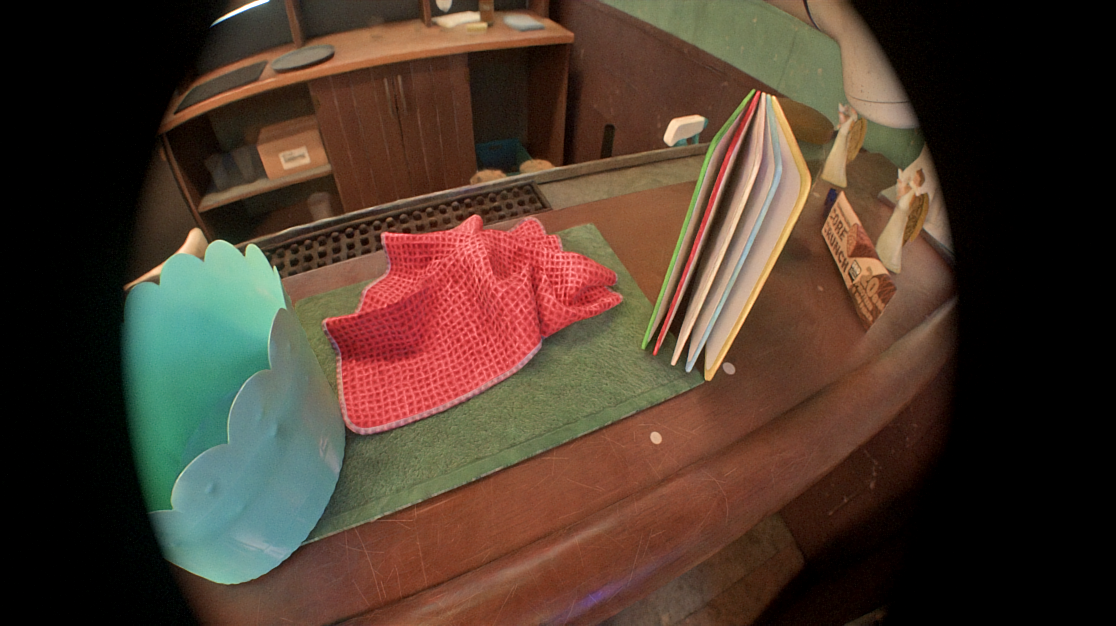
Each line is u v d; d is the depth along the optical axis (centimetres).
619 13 154.7
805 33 84.4
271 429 19.8
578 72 201.1
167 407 26.6
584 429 31.3
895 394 32.2
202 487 16.0
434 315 36.4
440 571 24.9
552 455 30.3
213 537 17.8
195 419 29.4
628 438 31.4
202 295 26.7
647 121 157.1
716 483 26.7
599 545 24.1
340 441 28.4
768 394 34.3
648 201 53.5
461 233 40.1
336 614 22.8
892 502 88.3
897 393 32.3
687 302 41.3
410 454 29.5
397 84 159.1
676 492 26.6
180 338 26.8
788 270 45.5
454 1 192.2
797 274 45.2
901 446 84.3
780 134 27.8
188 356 27.8
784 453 28.2
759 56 99.9
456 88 170.3
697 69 123.7
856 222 42.8
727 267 29.5
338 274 42.4
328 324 33.0
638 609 114.4
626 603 24.0
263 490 20.0
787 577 119.1
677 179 62.9
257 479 19.3
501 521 27.1
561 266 39.4
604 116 187.9
